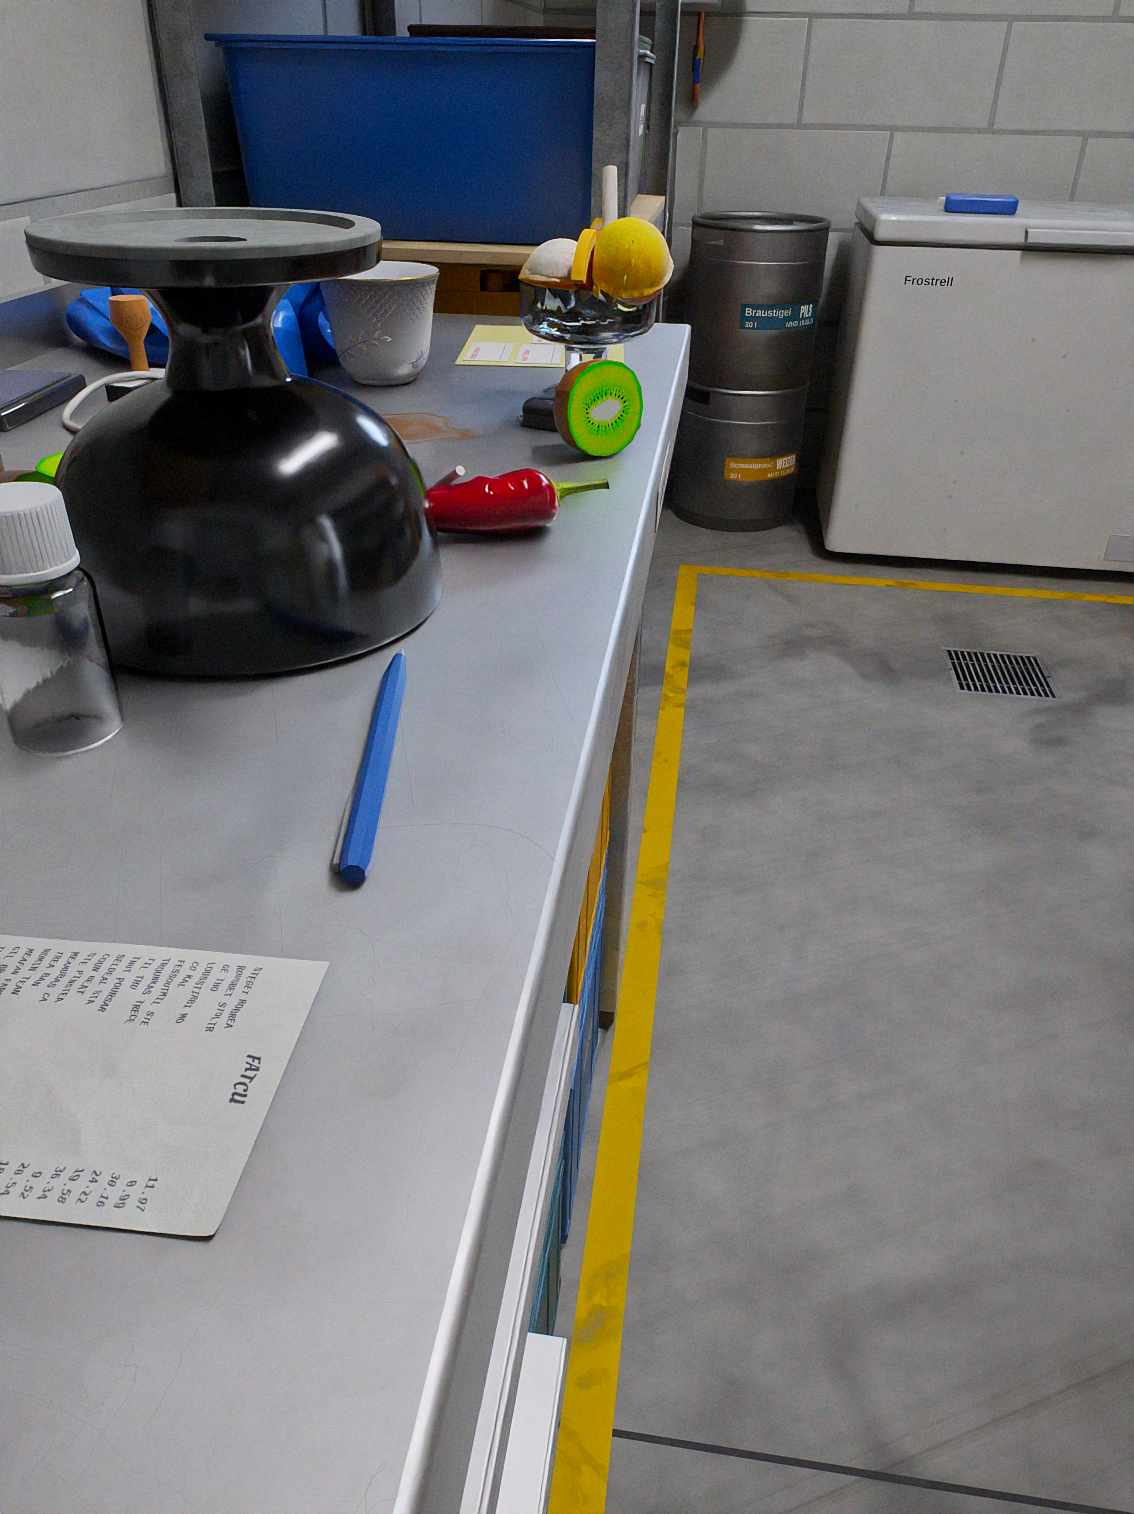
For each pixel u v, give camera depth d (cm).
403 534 42.3
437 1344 19.4
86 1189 21.8
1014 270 246.9
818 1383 107.1
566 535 54.0
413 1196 21.9
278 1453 17.8
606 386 63.5
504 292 180.5
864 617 262.1
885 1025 148.1
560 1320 112.1
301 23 133.6
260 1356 19.1
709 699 225.8
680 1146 130.7
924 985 154.9
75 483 39.5
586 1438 102.3
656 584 277.1
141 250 34.3
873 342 259.1
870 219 255.6
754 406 291.3
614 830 128.7
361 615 41.3
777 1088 138.5
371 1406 18.5
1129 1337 111.6
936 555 283.8
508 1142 23.9
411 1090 24.2
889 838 185.1
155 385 41.5
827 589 276.3
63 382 73.9
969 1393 106.5
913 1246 119.9
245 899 29.7
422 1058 25.0
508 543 53.0
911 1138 132.2
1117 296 246.6
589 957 113.9
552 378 82.5
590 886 106.4
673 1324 111.9
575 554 51.9
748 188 302.2
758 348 282.9
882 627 257.4
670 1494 98.4
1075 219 242.4
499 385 80.4
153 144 102.6
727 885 173.4
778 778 200.5
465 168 106.9
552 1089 34.9
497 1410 26.5
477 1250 21.2
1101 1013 150.8
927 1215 123.2
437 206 109.2
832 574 284.9
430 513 45.0
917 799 195.4
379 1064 24.9
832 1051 144.0
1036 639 253.3
